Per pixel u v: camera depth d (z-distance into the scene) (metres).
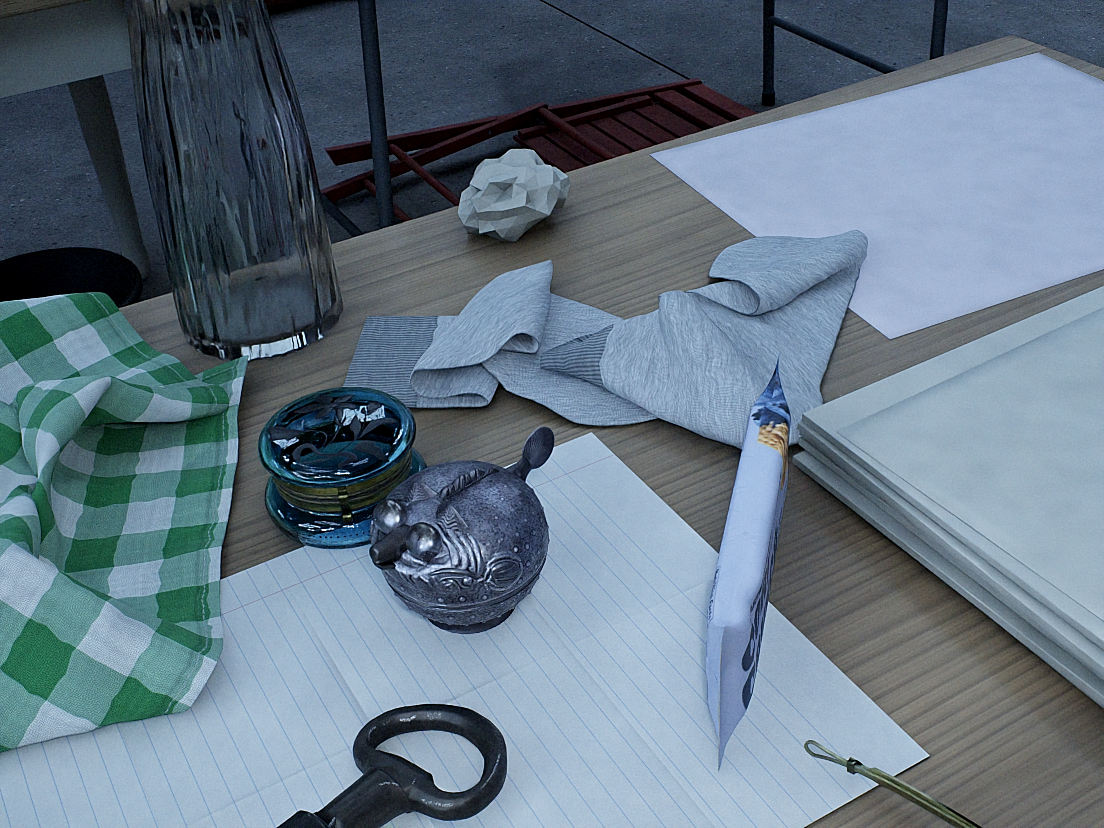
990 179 0.751
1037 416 0.530
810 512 0.526
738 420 0.553
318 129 3.037
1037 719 0.436
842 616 0.479
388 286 0.689
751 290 0.650
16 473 0.569
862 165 0.774
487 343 0.603
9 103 3.252
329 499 0.509
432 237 0.731
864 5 3.506
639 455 0.562
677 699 0.450
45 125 3.131
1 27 1.563
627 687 0.455
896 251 0.690
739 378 0.562
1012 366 0.559
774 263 0.675
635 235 0.720
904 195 0.741
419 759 0.435
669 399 0.572
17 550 0.452
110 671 0.443
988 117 0.818
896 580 0.492
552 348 0.620
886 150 0.789
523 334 0.620
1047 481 0.497
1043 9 3.406
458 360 0.596
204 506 0.545
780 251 0.692
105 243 2.632
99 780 0.435
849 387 0.594
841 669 0.458
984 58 0.895
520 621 0.484
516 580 0.454
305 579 0.508
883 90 0.862
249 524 0.538
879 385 0.553
